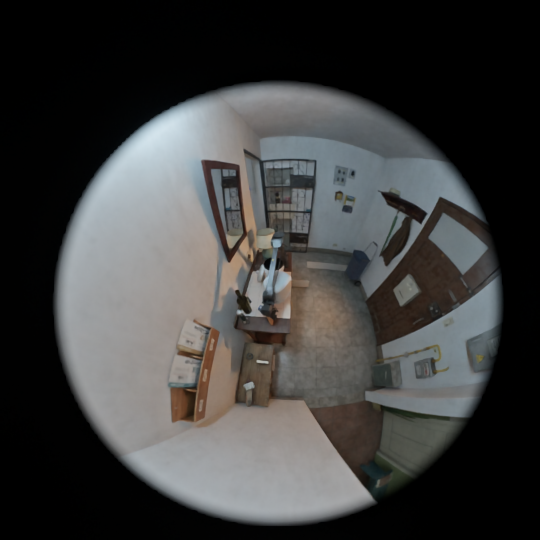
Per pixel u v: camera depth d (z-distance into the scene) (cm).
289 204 156.2
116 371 8.6
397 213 75.3
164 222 22.1
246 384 86.4
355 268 178.2
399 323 101.2
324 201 144.3
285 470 13.9
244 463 15.8
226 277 74.2
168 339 30.0
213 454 16.2
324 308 184.6
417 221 52.8
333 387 118.9
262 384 89.2
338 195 126.1
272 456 21.5
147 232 17.4
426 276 60.6
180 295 36.6
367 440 62.2
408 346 80.0
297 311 184.2
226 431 34.4
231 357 83.4
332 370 131.8
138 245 15.8
